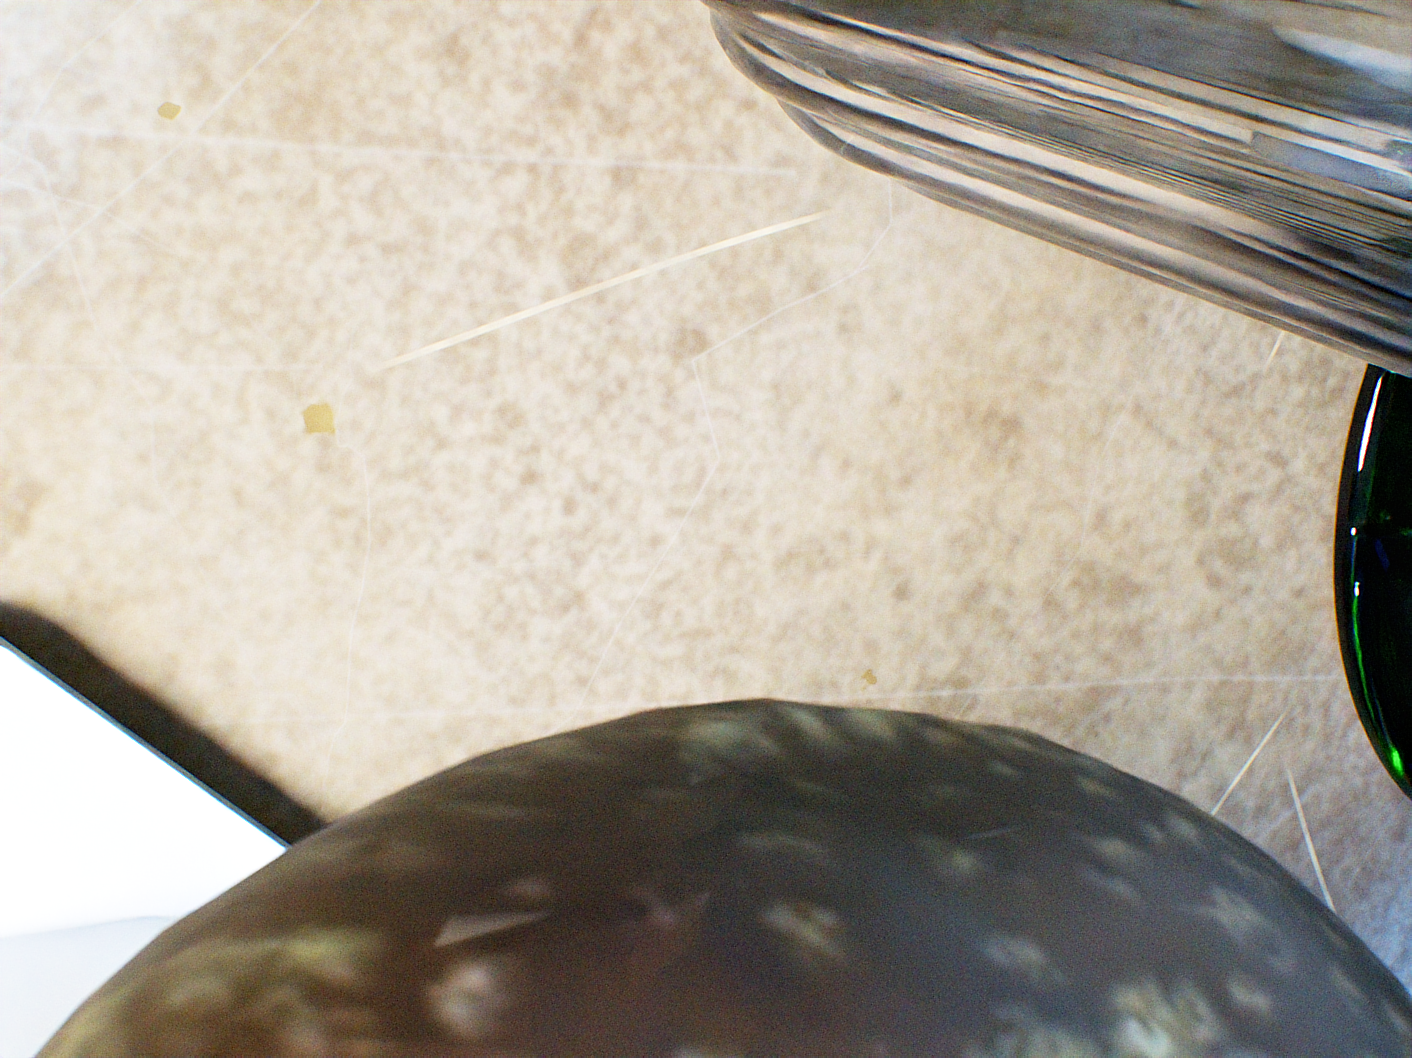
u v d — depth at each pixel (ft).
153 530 0.640
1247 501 0.830
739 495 0.728
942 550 0.771
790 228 0.709
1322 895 0.908
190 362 0.632
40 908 0.636
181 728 0.661
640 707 0.732
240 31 0.613
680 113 0.681
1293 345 0.820
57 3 0.588
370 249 0.647
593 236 0.679
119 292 0.617
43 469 0.621
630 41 0.667
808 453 0.735
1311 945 0.168
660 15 0.669
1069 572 0.800
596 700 0.724
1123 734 0.833
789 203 0.707
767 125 0.696
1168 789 0.852
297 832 0.688
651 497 0.713
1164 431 0.802
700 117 0.684
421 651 0.690
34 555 0.626
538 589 0.703
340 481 0.663
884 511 0.756
